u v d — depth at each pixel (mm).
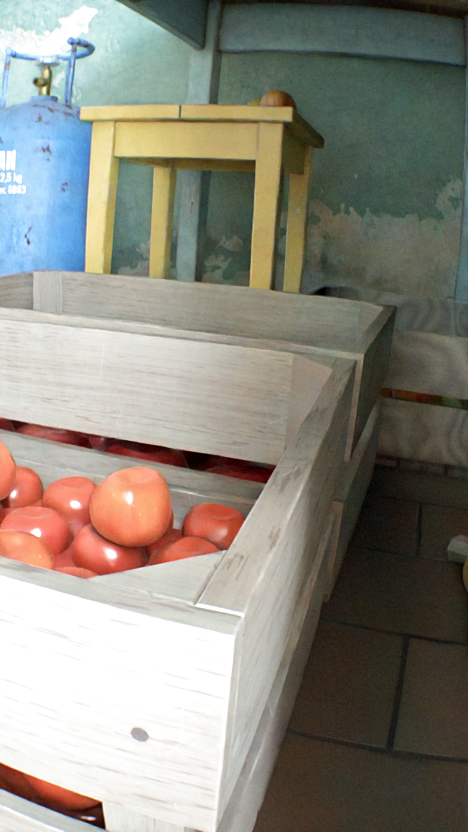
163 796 156
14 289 759
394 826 276
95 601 141
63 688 152
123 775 157
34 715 159
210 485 489
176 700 142
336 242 1281
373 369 517
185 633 135
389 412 759
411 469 769
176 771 151
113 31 1280
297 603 265
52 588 144
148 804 159
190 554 359
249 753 229
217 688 138
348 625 460
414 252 1239
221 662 135
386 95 1164
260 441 433
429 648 434
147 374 442
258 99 1024
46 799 212
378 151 1203
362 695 385
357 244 1269
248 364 421
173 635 137
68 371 458
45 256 1139
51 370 461
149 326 469
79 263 1186
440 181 1183
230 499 453
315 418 283
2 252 1123
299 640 314
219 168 1118
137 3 841
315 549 311
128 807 162
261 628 170
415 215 1218
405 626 461
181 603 143
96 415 462
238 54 1223
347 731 352
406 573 536
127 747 153
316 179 1256
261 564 162
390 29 1029
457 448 745
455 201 1185
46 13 1308
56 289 811
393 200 1222
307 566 281
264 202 860
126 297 789
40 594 144
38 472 490
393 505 669
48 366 461
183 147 875
